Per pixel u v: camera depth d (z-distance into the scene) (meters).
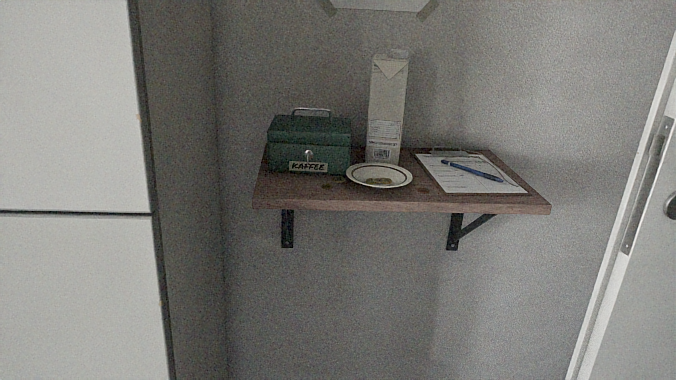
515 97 1.012
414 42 0.956
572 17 0.953
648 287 0.810
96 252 0.590
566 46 0.975
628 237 0.780
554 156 1.070
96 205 0.565
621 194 1.117
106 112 0.523
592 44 0.976
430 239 1.137
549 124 1.040
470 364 1.299
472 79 0.991
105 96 0.516
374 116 0.891
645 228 0.759
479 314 1.234
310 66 0.963
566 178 1.093
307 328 1.221
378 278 1.173
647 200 0.742
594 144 1.064
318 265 1.149
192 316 0.799
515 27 0.955
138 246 0.590
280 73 0.965
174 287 0.677
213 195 0.966
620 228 0.787
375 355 1.269
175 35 0.649
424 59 0.970
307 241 1.121
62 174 0.548
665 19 0.965
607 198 1.120
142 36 0.516
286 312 1.198
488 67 0.983
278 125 0.862
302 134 0.834
